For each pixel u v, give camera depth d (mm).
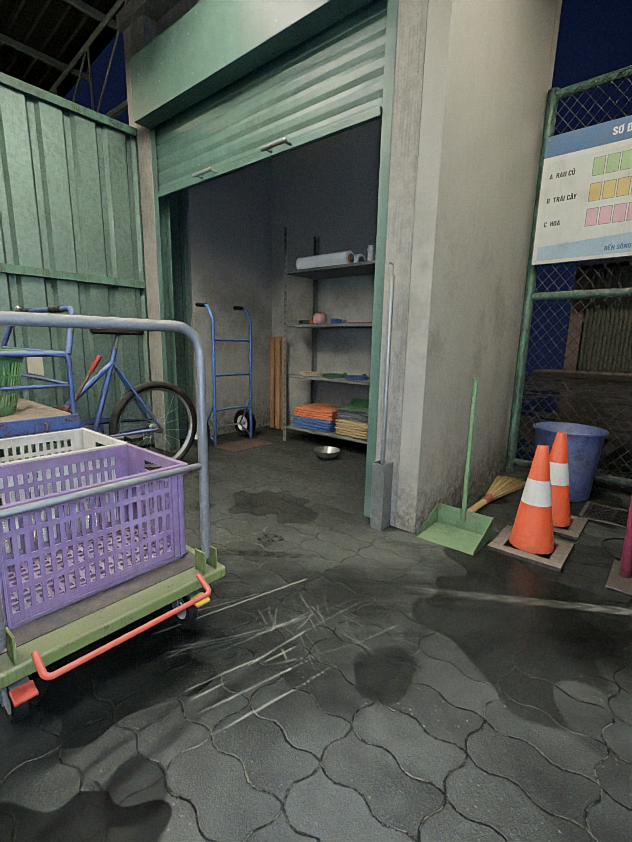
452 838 773
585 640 1291
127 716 1002
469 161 1873
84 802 820
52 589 1115
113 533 1136
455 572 1650
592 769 904
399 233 1828
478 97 1851
